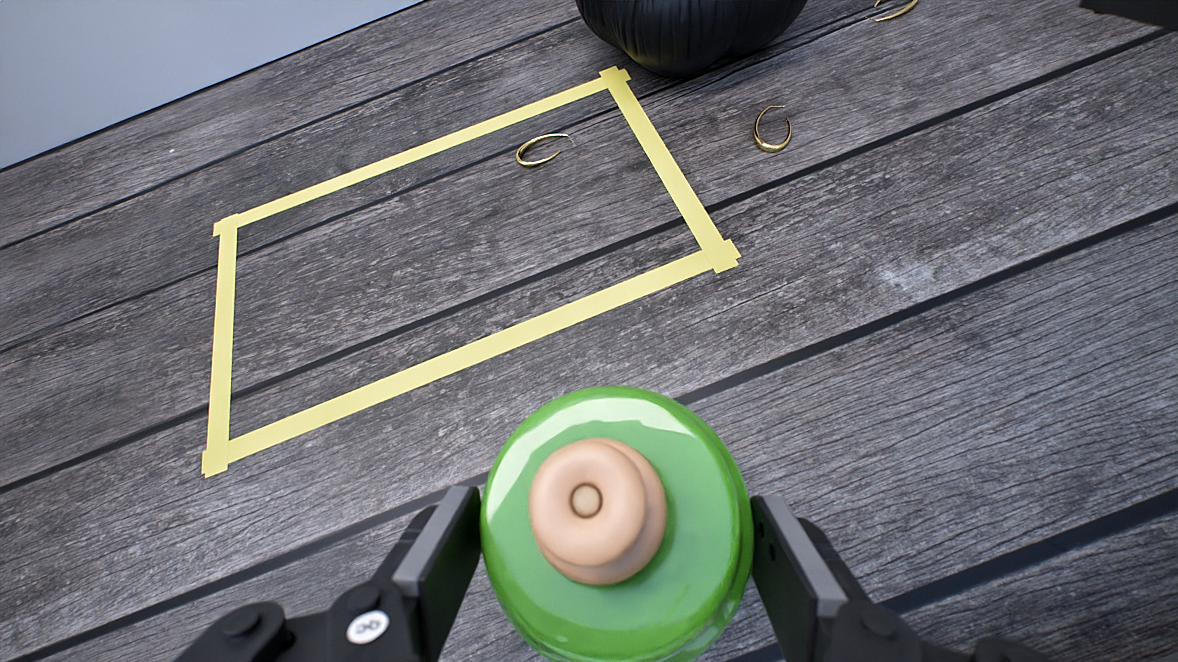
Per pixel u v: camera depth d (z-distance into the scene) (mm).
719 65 480
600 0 434
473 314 401
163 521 368
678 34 401
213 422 400
